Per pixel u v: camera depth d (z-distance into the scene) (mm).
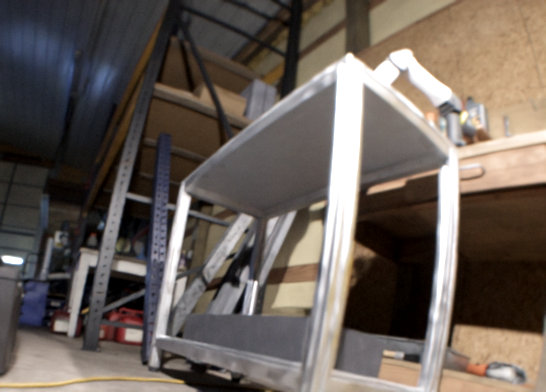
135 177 3397
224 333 1058
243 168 1116
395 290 1487
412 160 761
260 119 796
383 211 993
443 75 1131
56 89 4945
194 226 4118
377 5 1532
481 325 1149
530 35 640
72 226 8433
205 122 2184
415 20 1294
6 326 773
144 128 2367
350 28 1682
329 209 560
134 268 3153
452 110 753
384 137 715
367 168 900
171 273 1401
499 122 916
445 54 1080
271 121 749
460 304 1240
